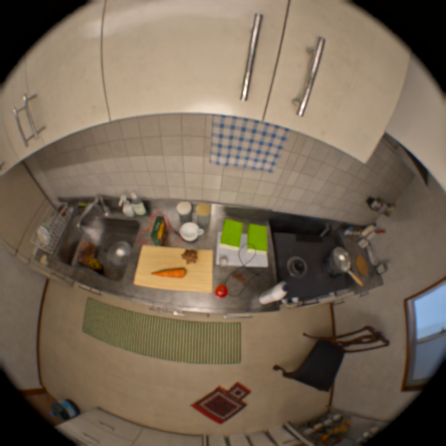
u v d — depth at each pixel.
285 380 0.907
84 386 0.460
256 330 1.281
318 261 0.893
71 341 0.777
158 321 1.230
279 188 0.794
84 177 0.699
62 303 1.010
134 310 1.250
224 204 0.912
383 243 0.840
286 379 0.914
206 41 0.102
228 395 0.810
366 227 1.010
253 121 0.430
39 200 0.682
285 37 0.079
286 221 1.018
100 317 1.096
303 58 0.105
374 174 0.574
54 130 0.163
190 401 0.735
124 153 0.610
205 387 0.865
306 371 0.688
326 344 0.820
